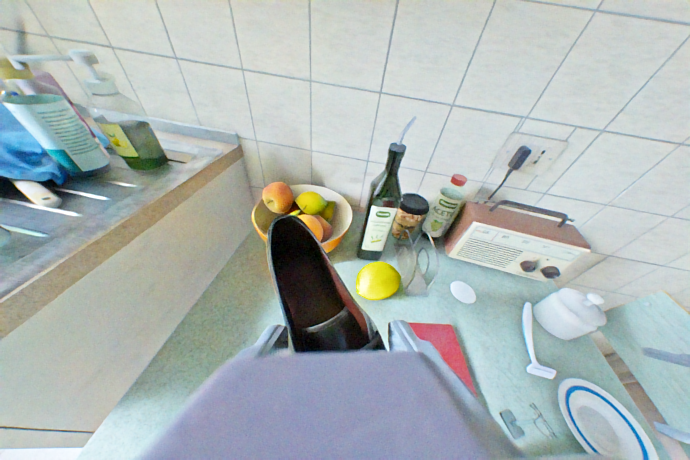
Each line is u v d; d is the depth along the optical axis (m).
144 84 0.499
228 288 0.414
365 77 0.419
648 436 0.319
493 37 0.353
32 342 0.246
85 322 0.294
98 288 0.302
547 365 0.378
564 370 0.375
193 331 0.352
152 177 0.412
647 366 0.457
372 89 0.431
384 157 0.523
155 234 0.371
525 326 0.406
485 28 0.348
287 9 0.372
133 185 0.385
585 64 0.357
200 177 0.446
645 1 0.304
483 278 0.509
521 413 0.322
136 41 0.442
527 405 0.330
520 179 0.505
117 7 0.409
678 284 0.640
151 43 0.440
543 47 0.352
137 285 0.357
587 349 0.409
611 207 0.515
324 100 0.459
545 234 0.437
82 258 0.277
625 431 0.311
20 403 0.247
